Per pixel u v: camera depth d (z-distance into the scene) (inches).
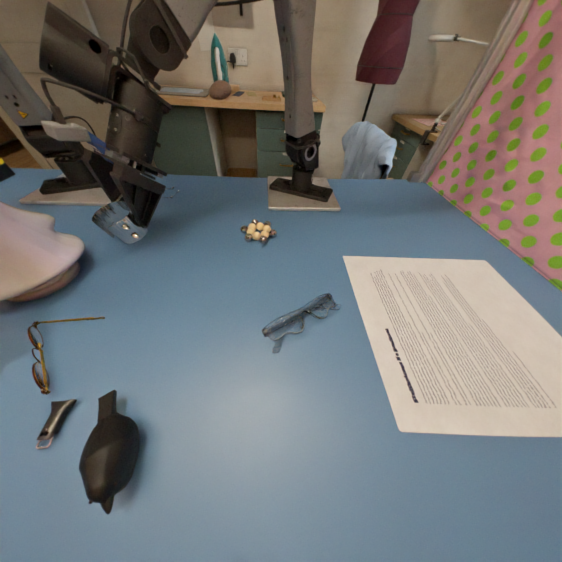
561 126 15.04
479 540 7.19
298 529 7.21
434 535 7.24
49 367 10.41
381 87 68.03
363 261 16.53
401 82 67.38
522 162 17.37
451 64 64.81
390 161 41.16
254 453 8.45
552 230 15.59
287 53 14.65
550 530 7.33
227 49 60.39
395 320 12.90
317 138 19.10
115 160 11.55
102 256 15.78
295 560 6.79
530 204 16.86
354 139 51.19
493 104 19.56
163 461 8.22
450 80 67.65
